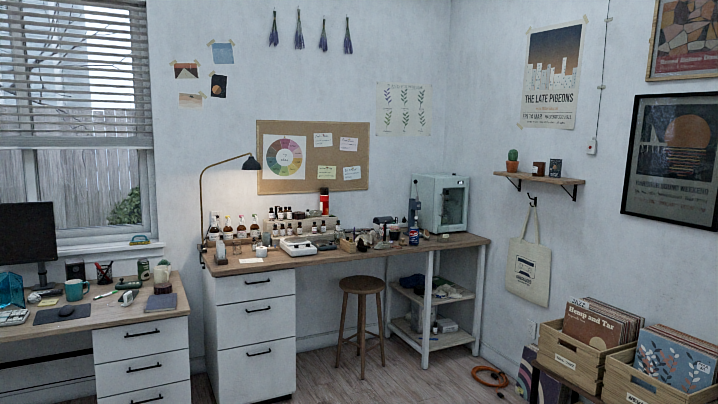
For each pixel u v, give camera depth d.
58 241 2.721
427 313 3.132
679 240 2.130
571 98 2.606
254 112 3.005
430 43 3.503
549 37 2.718
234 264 2.545
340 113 3.271
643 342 2.109
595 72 2.466
